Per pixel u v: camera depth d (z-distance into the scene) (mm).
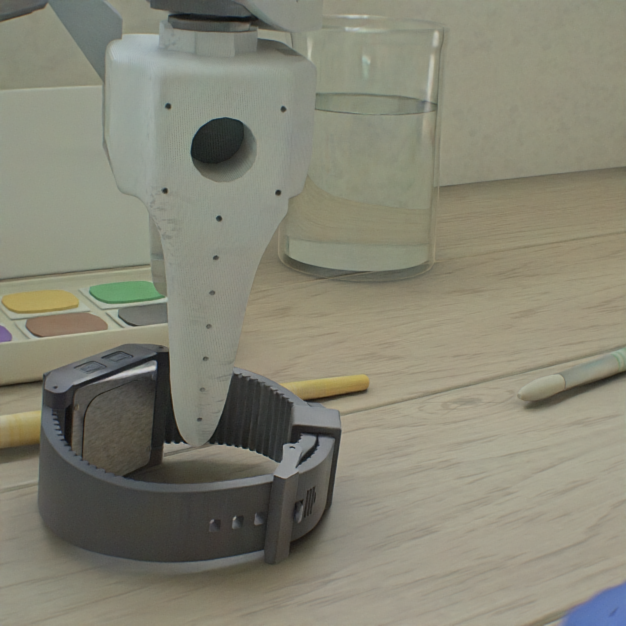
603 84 863
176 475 384
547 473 396
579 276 612
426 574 333
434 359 492
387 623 309
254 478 330
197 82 289
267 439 386
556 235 688
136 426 376
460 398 454
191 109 291
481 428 429
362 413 437
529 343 514
